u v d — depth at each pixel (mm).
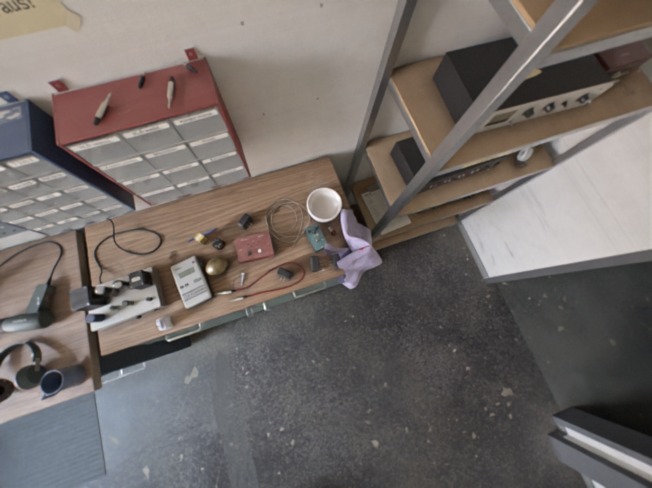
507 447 1708
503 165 1184
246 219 1062
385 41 747
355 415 1741
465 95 718
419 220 1539
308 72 760
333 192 1109
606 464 1390
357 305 1920
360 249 1005
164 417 1722
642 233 1027
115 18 504
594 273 2006
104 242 1089
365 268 1087
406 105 800
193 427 1710
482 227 1839
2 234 966
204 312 1025
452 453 1695
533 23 410
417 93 812
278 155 1098
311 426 1721
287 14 596
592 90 736
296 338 1857
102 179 755
